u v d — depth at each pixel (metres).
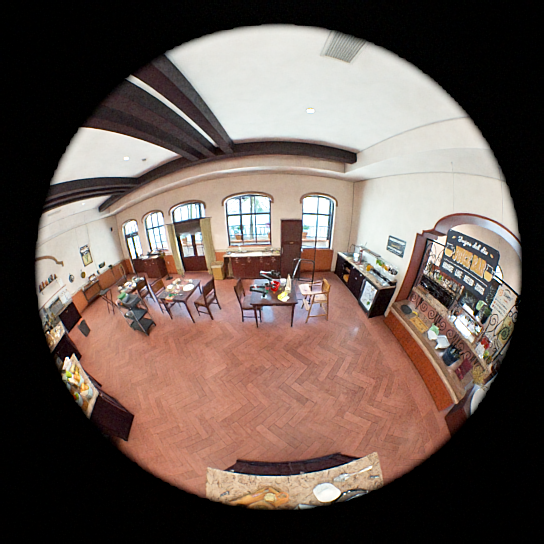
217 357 2.043
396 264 2.529
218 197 4.026
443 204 1.019
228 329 2.718
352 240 4.610
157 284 2.761
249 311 3.299
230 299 3.719
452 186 0.688
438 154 0.504
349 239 4.824
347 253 4.690
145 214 3.840
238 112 1.104
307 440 0.763
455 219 0.905
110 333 1.550
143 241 4.363
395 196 2.240
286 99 0.875
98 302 2.280
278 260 4.549
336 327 2.742
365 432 0.652
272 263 4.582
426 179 1.216
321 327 2.784
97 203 1.639
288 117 1.324
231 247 4.778
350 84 0.387
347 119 1.116
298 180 3.927
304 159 2.960
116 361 1.046
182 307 3.215
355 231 4.350
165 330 2.367
